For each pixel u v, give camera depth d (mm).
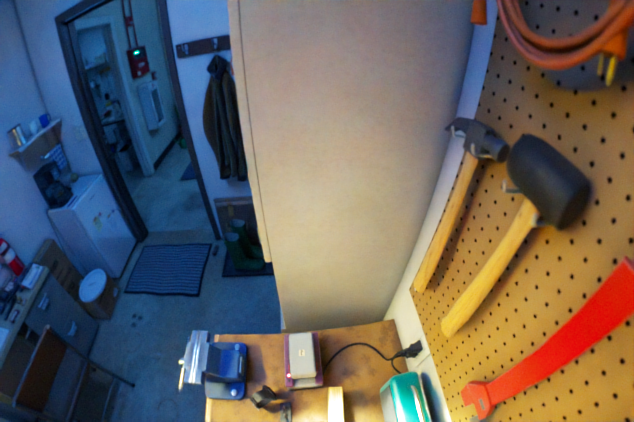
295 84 347
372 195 493
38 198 1147
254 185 451
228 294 1801
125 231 1932
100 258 1590
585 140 140
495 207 294
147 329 1498
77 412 883
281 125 385
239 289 1841
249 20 283
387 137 416
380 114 389
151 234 2246
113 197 1800
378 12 290
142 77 2702
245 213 2028
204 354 546
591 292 133
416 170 466
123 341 1384
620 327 93
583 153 145
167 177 3055
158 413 1075
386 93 367
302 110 374
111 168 1679
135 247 2099
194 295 1764
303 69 335
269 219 502
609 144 112
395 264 651
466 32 305
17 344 748
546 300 194
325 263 610
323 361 661
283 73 335
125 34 2150
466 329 355
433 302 478
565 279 170
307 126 391
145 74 2769
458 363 366
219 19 1180
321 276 642
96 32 2641
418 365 568
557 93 166
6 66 690
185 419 1088
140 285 1774
